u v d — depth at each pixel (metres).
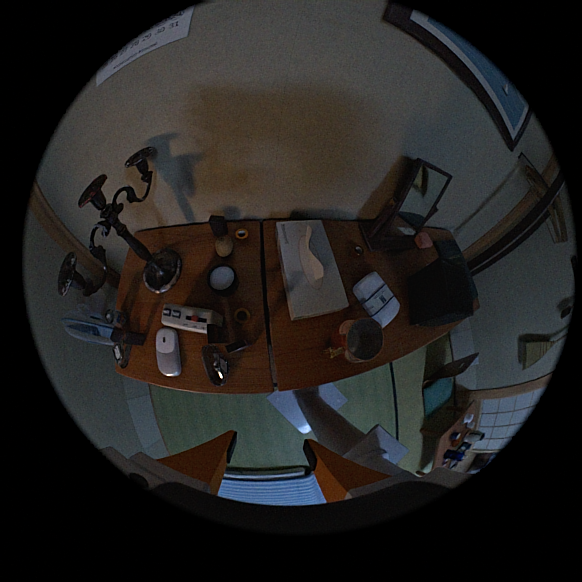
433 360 1.038
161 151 0.218
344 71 0.149
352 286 0.411
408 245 0.501
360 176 0.376
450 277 0.300
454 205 0.492
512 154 0.169
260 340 0.319
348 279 0.419
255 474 0.428
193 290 0.339
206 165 0.287
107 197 0.234
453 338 1.116
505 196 0.395
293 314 0.310
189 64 0.090
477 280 0.929
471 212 0.538
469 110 0.140
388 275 0.446
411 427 0.719
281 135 0.264
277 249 0.425
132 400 0.402
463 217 0.576
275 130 0.253
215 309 0.331
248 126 0.235
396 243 0.492
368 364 0.324
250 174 0.335
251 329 0.326
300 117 0.234
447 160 0.305
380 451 0.201
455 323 0.407
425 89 0.145
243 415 0.716
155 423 0.467
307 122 0.245
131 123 0.130
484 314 0.813
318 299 0.328
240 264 0.389
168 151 0.226
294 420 0.740
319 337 0.341
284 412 0.761
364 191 0.425
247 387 0.267
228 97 0.174
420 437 0.644
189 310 0.254
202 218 0.425
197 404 0.681
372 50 0.100
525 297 0.407
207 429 0.600
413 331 0.376
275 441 0.648
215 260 0.382
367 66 0.134
